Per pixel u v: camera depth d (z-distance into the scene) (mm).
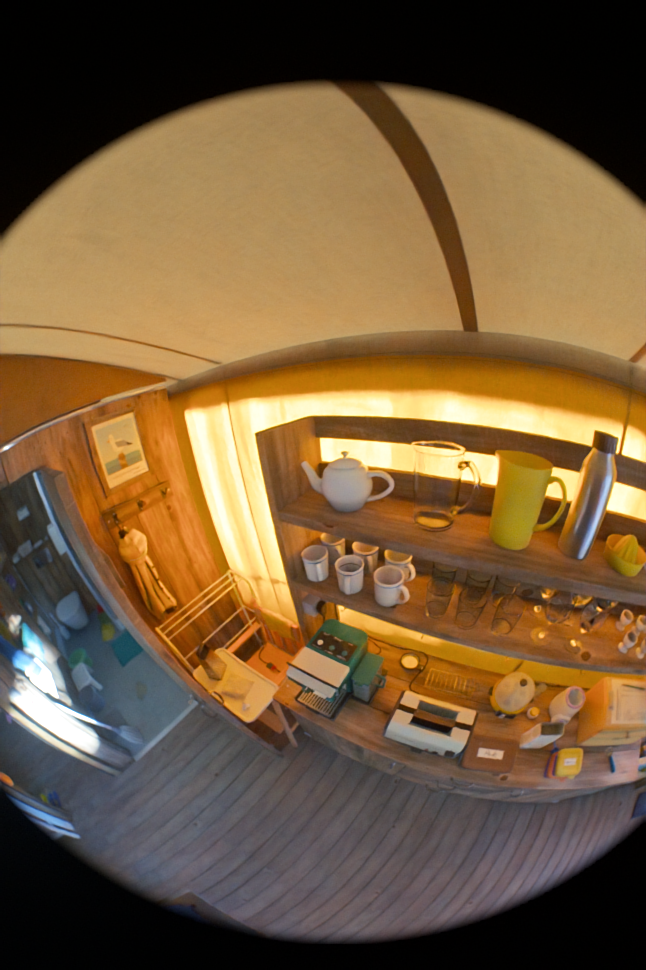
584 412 441
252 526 1371
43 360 499
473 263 278
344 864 502
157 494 1212
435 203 168
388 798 933
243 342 737
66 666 1381
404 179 135
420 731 610
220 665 1136
